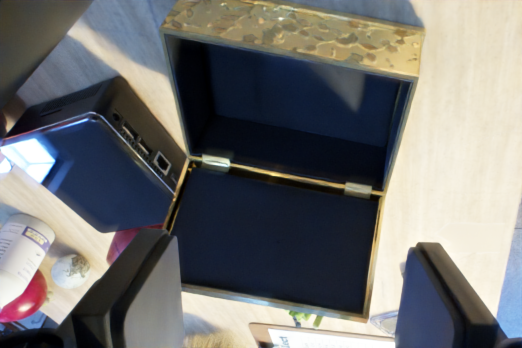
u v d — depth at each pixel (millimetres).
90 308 72
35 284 597
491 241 459
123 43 331
